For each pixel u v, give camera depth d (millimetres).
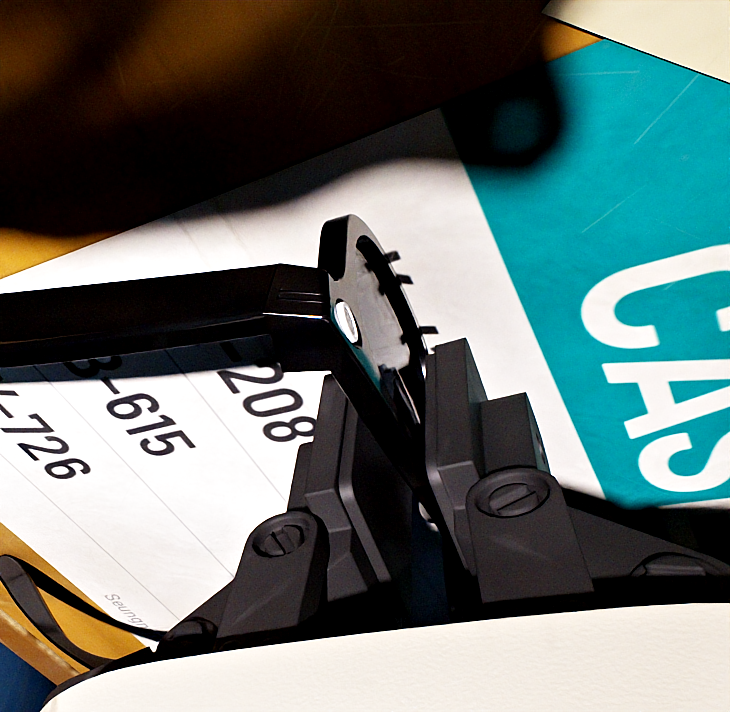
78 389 222
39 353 144
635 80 138
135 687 116
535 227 160
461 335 183
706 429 191
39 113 162
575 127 145
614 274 165
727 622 88
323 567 136
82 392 222
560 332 178
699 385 182
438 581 258
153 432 229
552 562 112
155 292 141
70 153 167
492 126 147
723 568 108
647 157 147
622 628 92
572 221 158
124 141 163
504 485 130
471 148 151
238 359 201
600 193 153
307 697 100
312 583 131
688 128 142
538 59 138
